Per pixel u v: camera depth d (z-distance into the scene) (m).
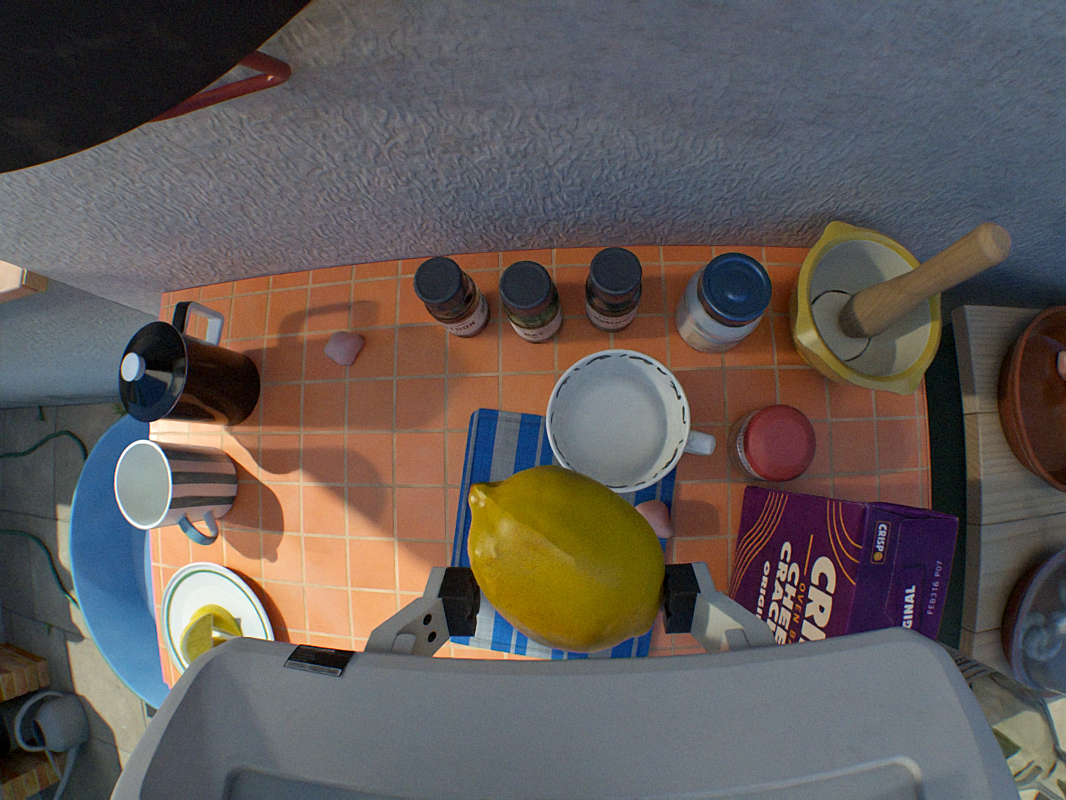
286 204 0.351
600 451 0.429
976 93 0.201
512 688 0.106
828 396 0.429
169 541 0.471
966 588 0.423
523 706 0.101
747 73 0.225
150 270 0.438
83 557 1.193
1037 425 0.404
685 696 0.101
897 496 0.413
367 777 0.084
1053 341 0.410
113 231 0.344
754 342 0.440
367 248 0.449
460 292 0.369
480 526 0.144
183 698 0.093
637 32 0.202
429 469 0.453
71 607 1.397
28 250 0.339
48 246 0.342
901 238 0.405
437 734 0.095
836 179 0.321
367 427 0.462
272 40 0.189
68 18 0.083
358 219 0.390
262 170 0.300
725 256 0.356
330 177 0.322
